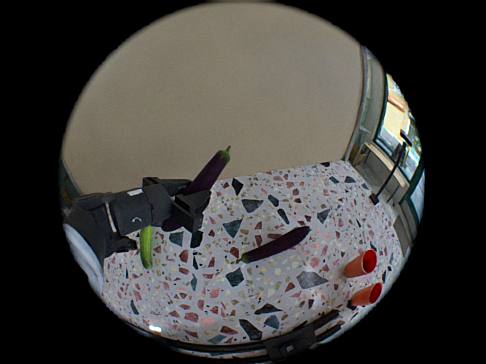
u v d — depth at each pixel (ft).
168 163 1.476
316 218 1.373
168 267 1.020
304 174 1.886
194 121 1.223
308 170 1.946
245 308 0.773
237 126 1.375
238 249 1.197
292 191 1.673
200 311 0.728
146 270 0.946
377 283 0.401
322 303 0.680
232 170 1.787
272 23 0.528
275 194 1.652
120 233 0.348
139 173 1.438
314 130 1.586
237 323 0.654
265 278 0.978
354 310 0.426
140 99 0.862
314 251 1.106
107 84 0.518
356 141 6.080
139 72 0.651
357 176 1.824
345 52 0.656
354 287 0.672
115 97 0.696
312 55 0.821
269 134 1.522
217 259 1.125
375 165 5.160
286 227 1.335
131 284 0.762
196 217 0.561
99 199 0.278
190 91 0.994
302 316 0.630
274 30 0.607
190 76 0.886
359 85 1.041
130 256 1.015
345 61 0.784
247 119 1.339
